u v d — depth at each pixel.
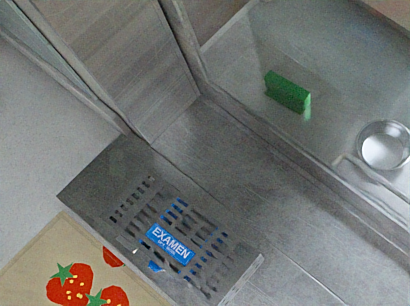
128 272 0.532
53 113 0.594
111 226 0.489
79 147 0.579
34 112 0.595
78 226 0.549
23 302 0.524
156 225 0.488
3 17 0.480
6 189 0.565
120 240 0.485
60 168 0.572
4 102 0.600
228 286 0.469
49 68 0.542
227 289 0.468
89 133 0.584
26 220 0.553
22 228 0.551
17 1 0.375
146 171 0.506
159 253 0.480
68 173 0.569
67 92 0.602
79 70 0.458
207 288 0.468
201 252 0.479
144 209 0.494
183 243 0.482
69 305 0.522
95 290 0.527
